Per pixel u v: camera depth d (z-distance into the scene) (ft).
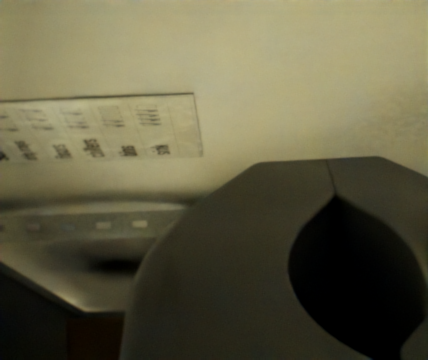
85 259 5.558
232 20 2.379
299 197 0.562
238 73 2.744
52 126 3.044
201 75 2.734
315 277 0.552
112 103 2.877
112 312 7.708
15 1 2.149
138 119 3.047
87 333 5.240
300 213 0.534
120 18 2.304
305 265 0.530
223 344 0.412
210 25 2.397
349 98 3.041
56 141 3.205
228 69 2.706
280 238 0.500
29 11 2.210
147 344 0.410
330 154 3.669
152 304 0.438
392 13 2.420
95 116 2.982
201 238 0.500
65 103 2.840
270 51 2.602
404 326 0.517
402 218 0.524
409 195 0.561
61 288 6.705
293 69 2.750
